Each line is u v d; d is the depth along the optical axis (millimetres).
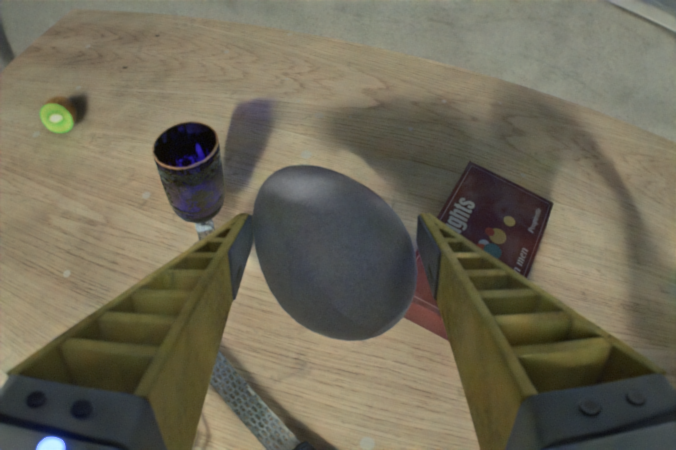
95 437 64
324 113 617
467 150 598
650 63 729
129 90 625
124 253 462
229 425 370
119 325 101
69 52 687
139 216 493
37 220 475
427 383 409
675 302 478
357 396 397
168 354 89
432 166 574
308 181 177
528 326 104
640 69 747
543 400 75
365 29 872
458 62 874
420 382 409
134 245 469
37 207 486
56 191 503
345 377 407
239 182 533
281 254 169
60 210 487
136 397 75
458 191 506
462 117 639
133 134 570
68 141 555
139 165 538
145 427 72
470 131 622
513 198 508
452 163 581
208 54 687
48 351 84
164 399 83
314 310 168
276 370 406
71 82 634
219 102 617
